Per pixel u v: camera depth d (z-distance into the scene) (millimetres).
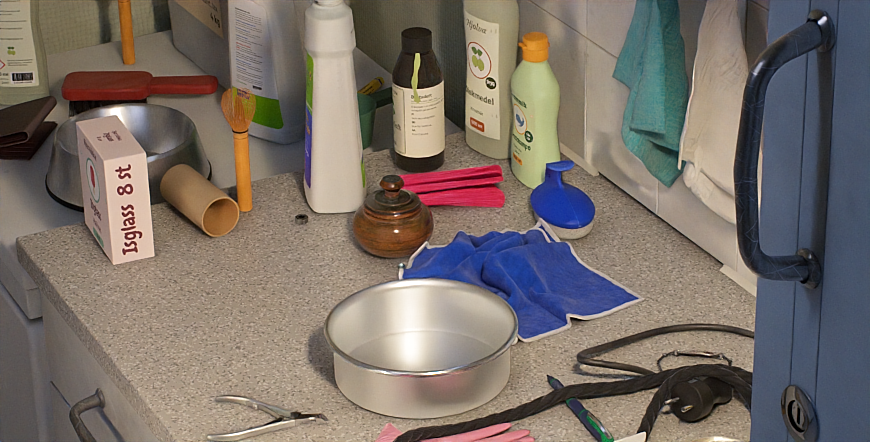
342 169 2551
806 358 1219
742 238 1166
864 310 1161
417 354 2306
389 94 2865
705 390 2177
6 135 2851
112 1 3189
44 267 2484
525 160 2613
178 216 2582
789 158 1191
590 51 2603
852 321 1173
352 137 2538
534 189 2562
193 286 2441
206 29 3049
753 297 2396
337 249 2507
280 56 2813
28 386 2685
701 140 2320
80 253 2511
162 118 2816
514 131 2630
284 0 2807
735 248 2422
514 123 2628
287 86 2829
